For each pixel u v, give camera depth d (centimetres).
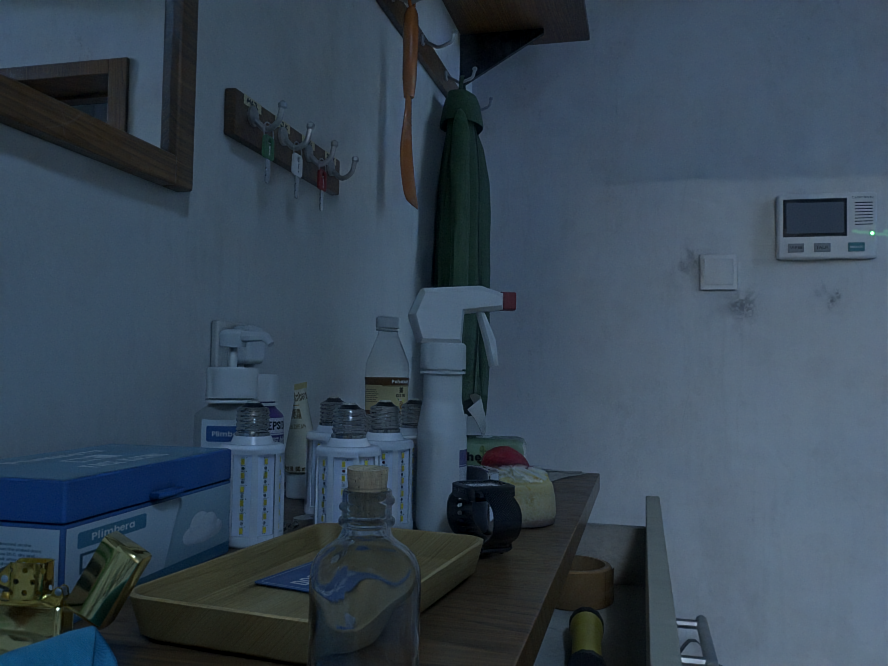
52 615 33.4
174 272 75.6
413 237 153.9
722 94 190.1
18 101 54.2
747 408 185.3
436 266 162.7
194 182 78.8
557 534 67.6
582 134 197.8
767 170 186.8
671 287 190.8
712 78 190.9
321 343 110.2
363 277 126.5
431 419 66.2
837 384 180.9
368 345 129.0
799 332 183.4
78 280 62.7
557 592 55.4
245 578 48.9
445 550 55.1
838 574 179.0
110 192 66.4
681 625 73.8
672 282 190.8
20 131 56.8
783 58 187.2
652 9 195.1
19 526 41.7
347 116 119.3
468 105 165.3
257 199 91.7
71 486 41.7
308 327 105.9
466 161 157.4
